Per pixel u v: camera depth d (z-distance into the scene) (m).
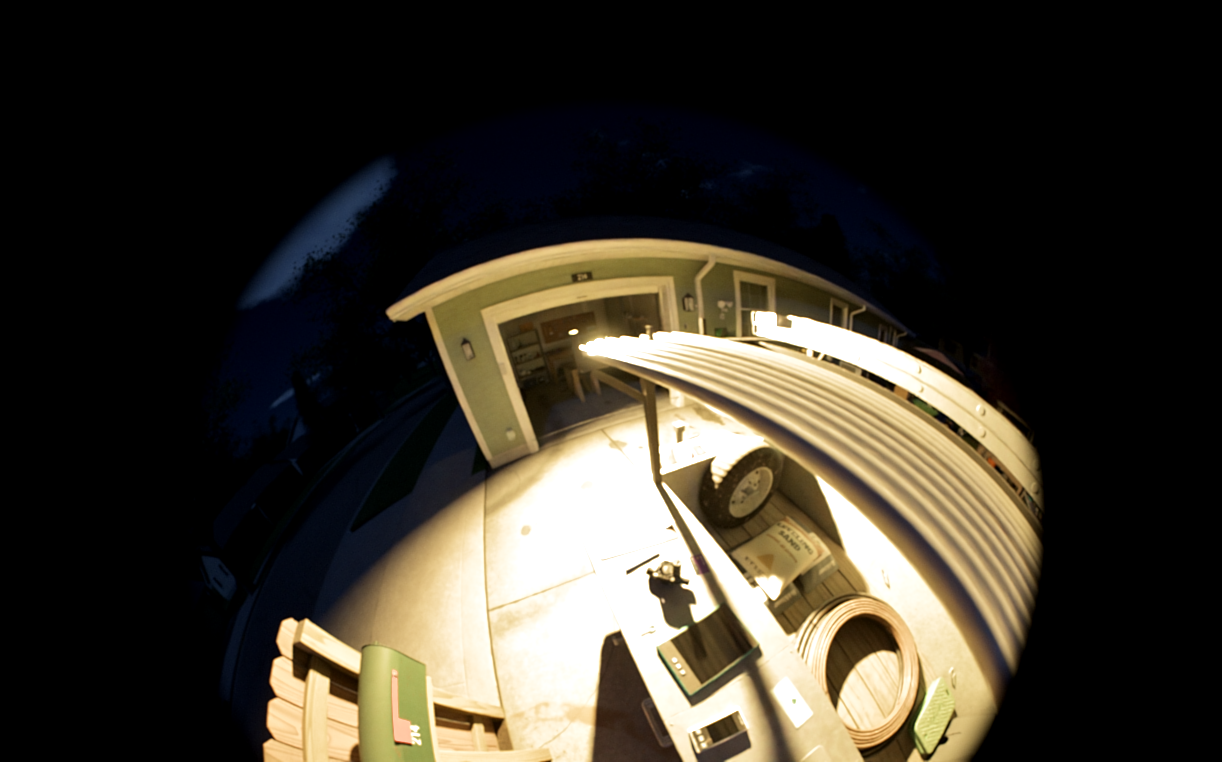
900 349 4.747
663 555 0.953
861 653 0.820
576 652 1.669
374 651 0.494
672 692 0.611
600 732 1.246
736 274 2.628
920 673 0.532
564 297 2.584
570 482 3.076
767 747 0.422
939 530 0.097
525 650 1.722
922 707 0.377
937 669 0.453
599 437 3.766
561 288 2.365
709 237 2.372
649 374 0.446
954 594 0.064
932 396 0.325
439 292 1.591
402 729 0.392
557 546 2.401
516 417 3.373
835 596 1.025
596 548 1.033
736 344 0.646
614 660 1.589
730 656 0.633
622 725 1.263
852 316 3.390
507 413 3.286
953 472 0.135
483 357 2.653
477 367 2.708
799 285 2.835
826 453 0.185
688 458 1.578
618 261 2.274
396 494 4.017
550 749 1.183
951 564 0.072
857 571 1.145
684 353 0.523
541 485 3.148
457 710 1.009
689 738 0.505
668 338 0.820
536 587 2.115
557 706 1.400
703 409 3.978
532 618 1.910
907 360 0.372
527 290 2.259
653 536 1.020
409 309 1.593
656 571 0.841
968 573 0.062
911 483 0.141
